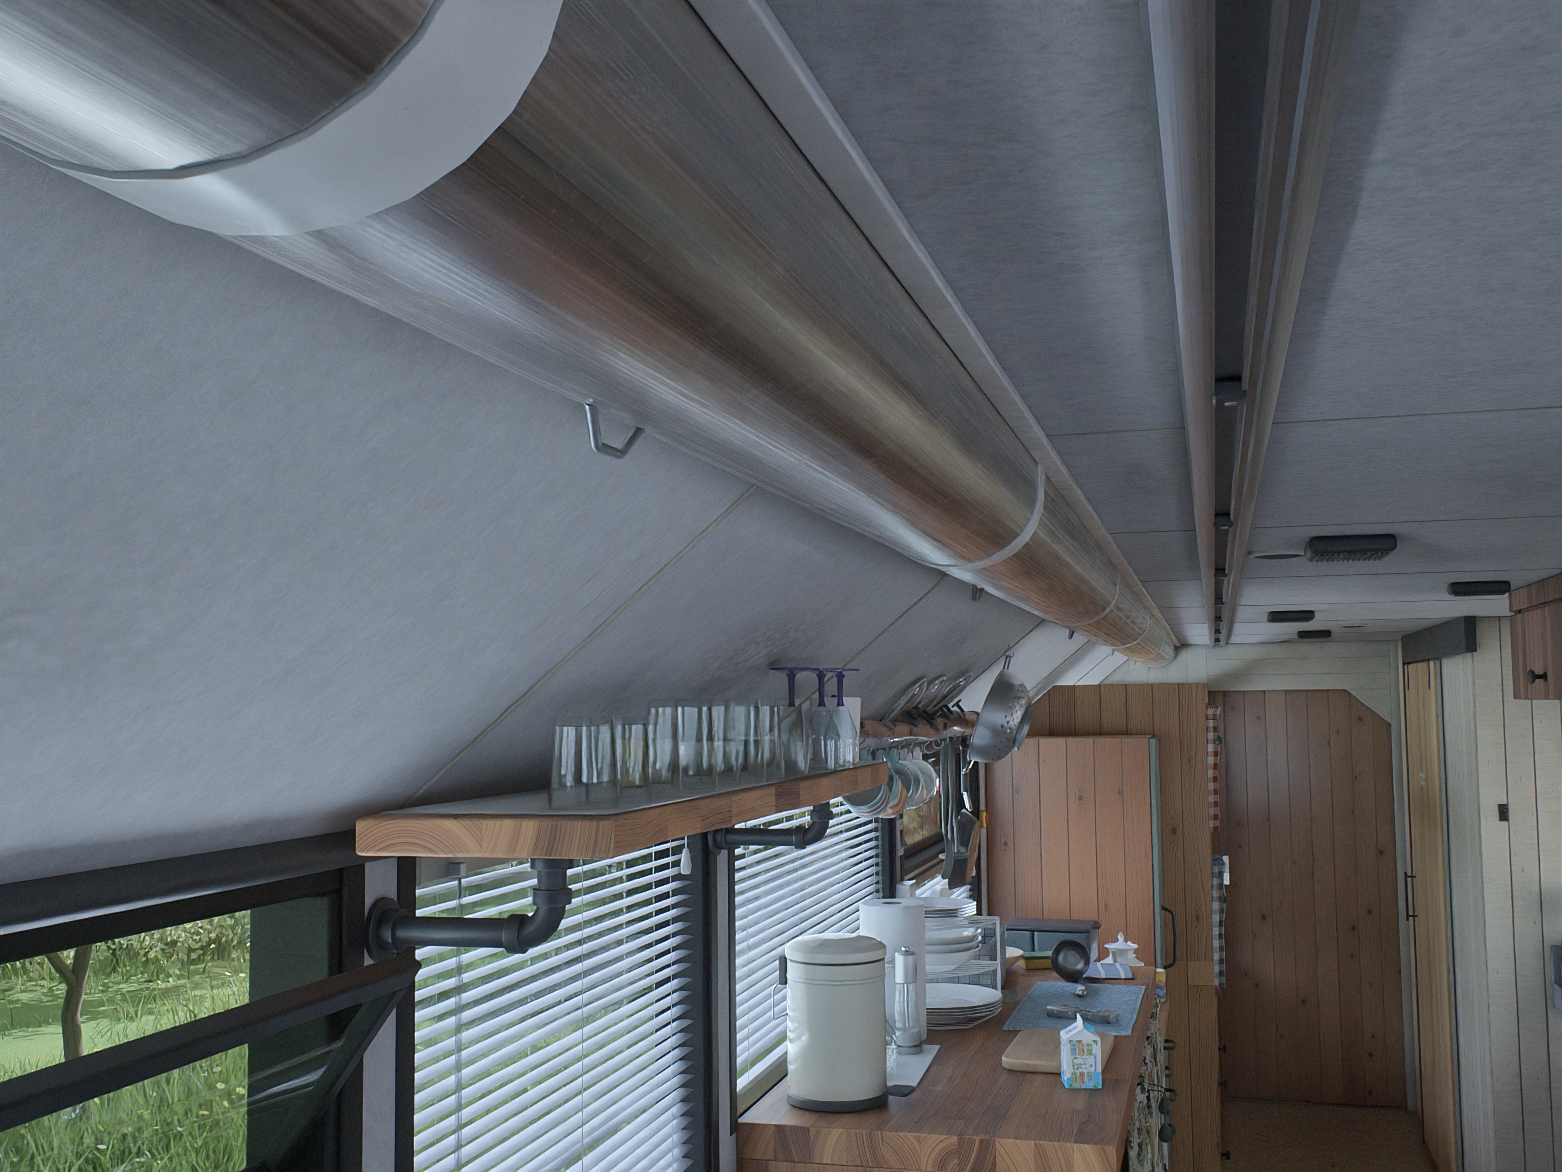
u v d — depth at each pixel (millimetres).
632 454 1128
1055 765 5185
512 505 1057
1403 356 1156
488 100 428
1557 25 587
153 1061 1005
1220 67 609
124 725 934
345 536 928
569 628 1355
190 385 705
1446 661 5628
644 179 529
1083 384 1244
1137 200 786
